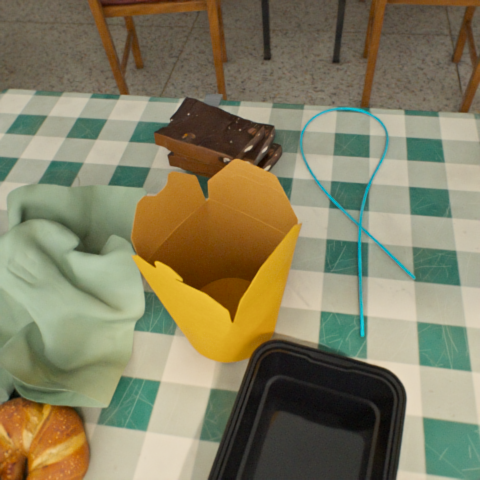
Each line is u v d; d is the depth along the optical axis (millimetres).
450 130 630
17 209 474
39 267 425
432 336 449
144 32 2346
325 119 657
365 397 377
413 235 524
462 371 426
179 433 405
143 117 681
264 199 393
